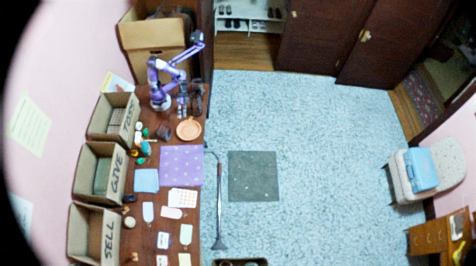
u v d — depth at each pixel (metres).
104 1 1.115
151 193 1.228
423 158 1.750
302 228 1.913
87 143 1.124
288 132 2.433
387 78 2.746
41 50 0.647
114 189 1.055
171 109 1.548
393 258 1.748
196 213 1.204
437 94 3.239
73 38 0.900
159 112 1.525
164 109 1.528
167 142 1.413
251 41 3.184
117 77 1.490
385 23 1.923
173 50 1.658
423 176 1.646
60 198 0.857
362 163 2.321
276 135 2.399
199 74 2.221
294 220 1.946
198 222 1.178
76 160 1.067
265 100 2.618
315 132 2.470
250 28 3.162
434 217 1.828
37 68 0.648
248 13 2.990
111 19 1.296
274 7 3.075
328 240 1.855
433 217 1.842
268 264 1.549
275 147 2.318
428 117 2.851
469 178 1.412
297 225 1.927
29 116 0.634
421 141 2.256
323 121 2.548
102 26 1.197
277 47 3.167
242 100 2.585
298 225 1.919
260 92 2.679
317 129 2.490
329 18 2.118
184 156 1.373
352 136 2.488
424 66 3.672
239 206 1.970
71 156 1.014
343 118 2.605
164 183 1.266
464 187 1.464
